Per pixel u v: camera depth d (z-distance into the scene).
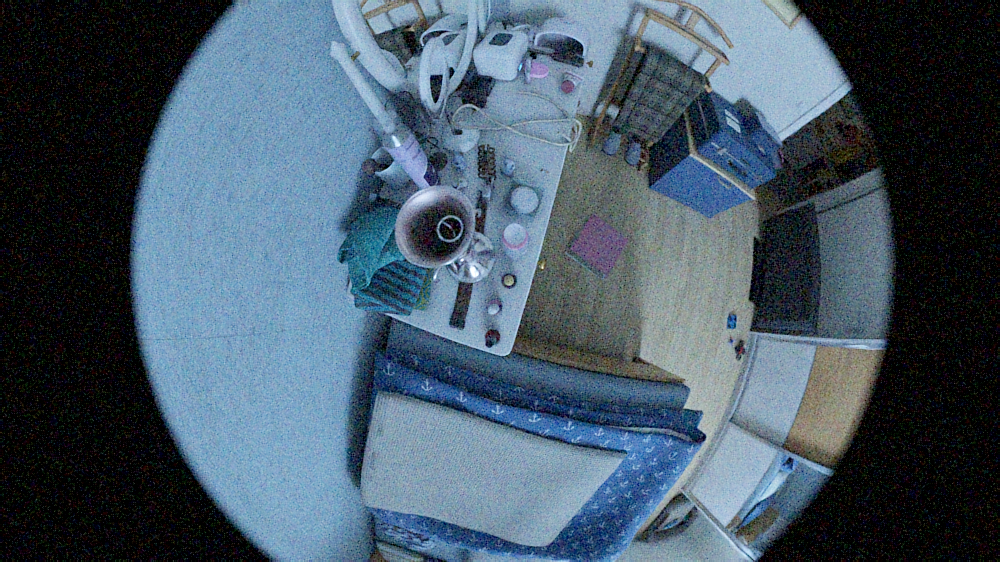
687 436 0.539
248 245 0.189
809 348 0.511
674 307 1.199
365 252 0.351
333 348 0.452
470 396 0.562
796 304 0.709
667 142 1.099
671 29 0.453
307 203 0.301
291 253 0.289
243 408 0.147
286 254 0.277
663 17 0.418
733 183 0.838
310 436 0.328
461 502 0.531
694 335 1.173
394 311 0.408
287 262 0.283
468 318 0.459
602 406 0.594
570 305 1.209
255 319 0.214
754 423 0.732
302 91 0.186
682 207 1.283
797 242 0.775
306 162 0.266
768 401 0.707
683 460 0.469
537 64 0.539
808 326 0.554
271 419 0.213
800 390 0.459
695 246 1.248
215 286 0.128
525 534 0.467
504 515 0.519
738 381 1.084
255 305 0.214
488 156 0.471
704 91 0.737
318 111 0.240
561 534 0.493
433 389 0.558
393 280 0.403
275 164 0.202
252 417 0.163
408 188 0.497
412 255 0.247
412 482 0.506
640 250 1.245
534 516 0.502
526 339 0.952
